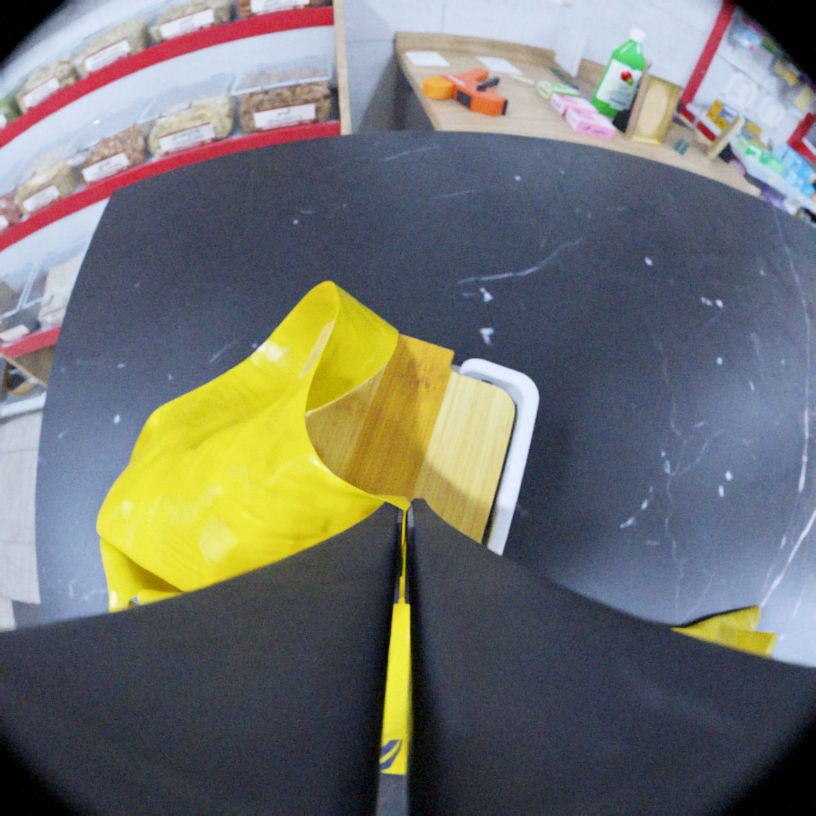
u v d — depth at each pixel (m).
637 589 0.242
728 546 0.254
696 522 0.262
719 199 0.473
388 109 0.939
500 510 0.158
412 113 0.962
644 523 0.262
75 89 0.428
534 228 0.371
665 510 0.266
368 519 0.072
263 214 0.359
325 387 0.159
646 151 0.610
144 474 0.152
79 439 0.261
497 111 0.571
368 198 0.372
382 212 0.365
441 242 0.352
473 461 0.166
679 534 0.258
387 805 0.173
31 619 0.850
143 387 0.282
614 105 0.620
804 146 0.743
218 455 0.128
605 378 0.307
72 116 0.491
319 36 0.547
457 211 0.371
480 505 0.159
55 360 0.287
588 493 0.270
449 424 0.172
